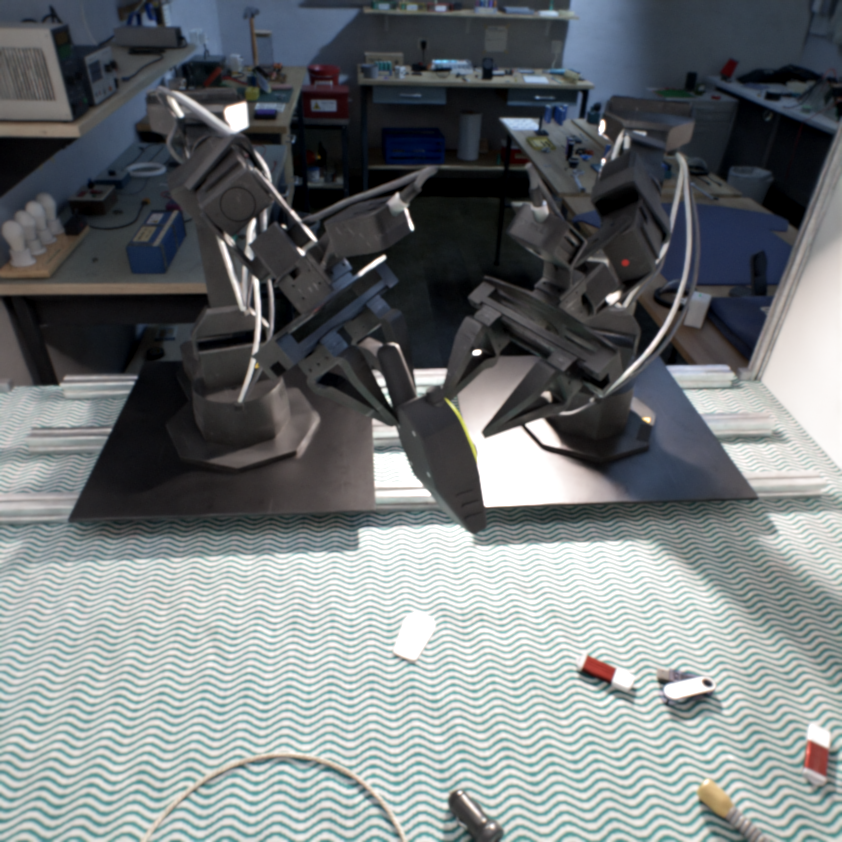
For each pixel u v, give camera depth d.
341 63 4.592
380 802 0.600
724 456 0.972
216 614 0.762
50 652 0.715
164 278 1.624
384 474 0.969
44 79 1.352
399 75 4.190
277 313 3.219
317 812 0.595
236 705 0.674
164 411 1.014
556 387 0.549
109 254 1.730
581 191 2.422
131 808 0.592
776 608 0.797
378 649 0.732
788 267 1.098
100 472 0.897
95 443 0.973
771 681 0.717
